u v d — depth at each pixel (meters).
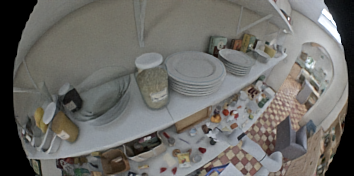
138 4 0.302
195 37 0.549
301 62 2.859
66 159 0.481
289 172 0.734
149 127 0.295
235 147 1.573
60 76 0.266
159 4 0.344
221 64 0.429
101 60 0.373
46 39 0.121
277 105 2.231
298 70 2.972
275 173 0.951
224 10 0.494
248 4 0.377
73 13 0.166
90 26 0.254
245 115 1.232
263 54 0.685
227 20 0.558
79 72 0.332
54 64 0.214
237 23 0.612
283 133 1.125
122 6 0.278
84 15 0.208
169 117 0.324
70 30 0.201
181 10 0.405
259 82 1.593
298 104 2.158
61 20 0.141
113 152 0.762
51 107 0.136
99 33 0.297
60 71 0.255
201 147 0.935
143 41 0.426
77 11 0.174
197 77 0.382
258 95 1.506
